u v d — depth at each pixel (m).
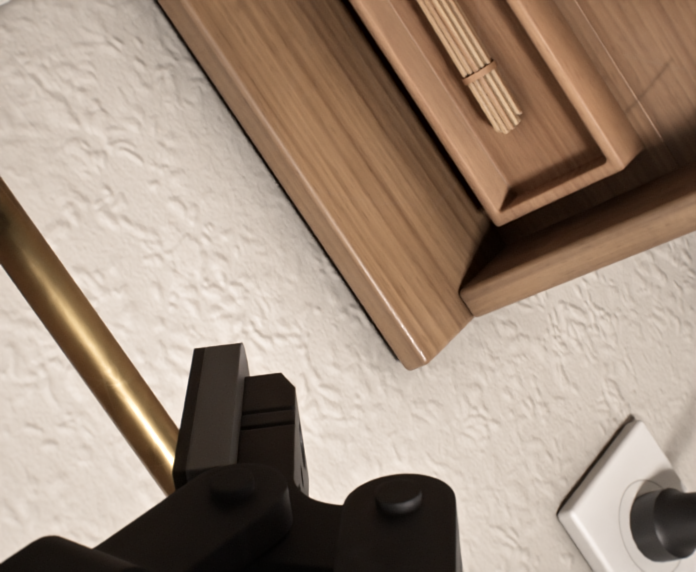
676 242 0.817
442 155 0.672
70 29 0.588
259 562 0.147
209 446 0.163
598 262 0.591
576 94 0.589
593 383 0.732
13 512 0.508
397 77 0.670
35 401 0.527
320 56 0.640
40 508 0.515
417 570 0.133
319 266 0.637
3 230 0.267
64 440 0.529
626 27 0.584
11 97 0.560
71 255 0.556
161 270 0.581
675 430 0.764
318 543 0.149
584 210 0.641
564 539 0.684
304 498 0.158
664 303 0.792
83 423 0.537
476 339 0.687
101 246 0.566
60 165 0.565
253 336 0.601
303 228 0.637
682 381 0.781
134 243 0.576
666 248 0.809
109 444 0.541
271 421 0.176
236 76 0.605
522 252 0.640
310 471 0.598
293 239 0.632
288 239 0.630
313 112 0.627
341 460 0.611
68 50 0.585
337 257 0.623
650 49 0.583
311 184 0.613
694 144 0.593
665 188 0.581
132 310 0.566
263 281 0.613
